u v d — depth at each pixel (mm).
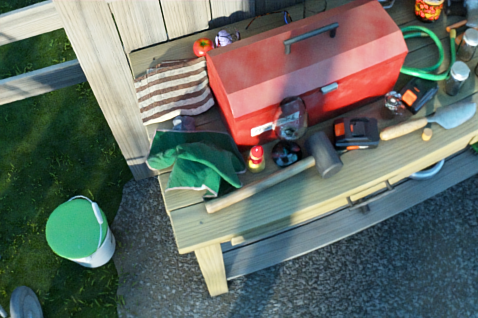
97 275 1745
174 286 1662
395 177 1102
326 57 1004
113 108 1575
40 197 2044
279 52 1040
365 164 1004
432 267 1469
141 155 1830
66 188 2059
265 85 991
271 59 1031
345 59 1000
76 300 1677
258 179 1042
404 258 1525
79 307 1653
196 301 1602
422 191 1499
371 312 1418
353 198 1113
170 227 1847
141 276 1714
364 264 1555
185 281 1669
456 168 1519
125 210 1936
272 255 1481
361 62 997
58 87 2086
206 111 1201
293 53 1030
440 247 1513
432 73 1129
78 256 1590
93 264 1727
